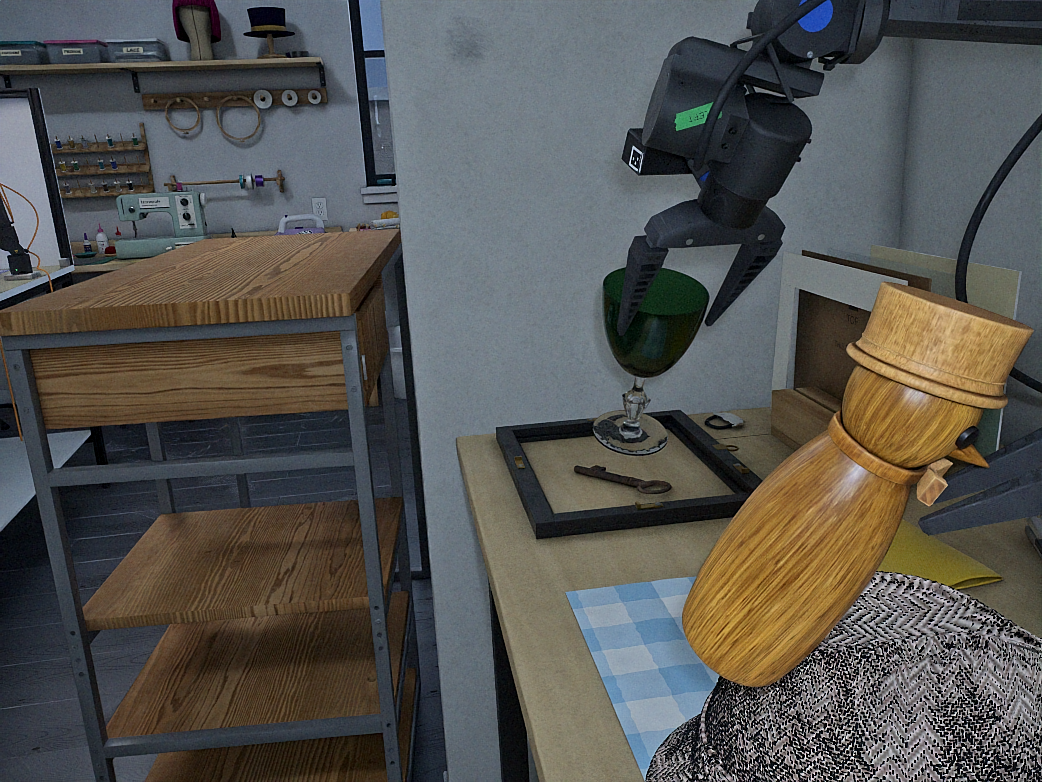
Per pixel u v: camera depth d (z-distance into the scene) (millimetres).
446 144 1222
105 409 1349
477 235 1261
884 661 467
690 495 1019
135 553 1672
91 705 1454
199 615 1451
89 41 4100
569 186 1263
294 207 4622
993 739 446
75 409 1346
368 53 4633
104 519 3086
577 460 1150
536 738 619
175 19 4122
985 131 1150
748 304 1351
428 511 1360
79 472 1347
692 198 1295
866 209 1340
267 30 4153
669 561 864
